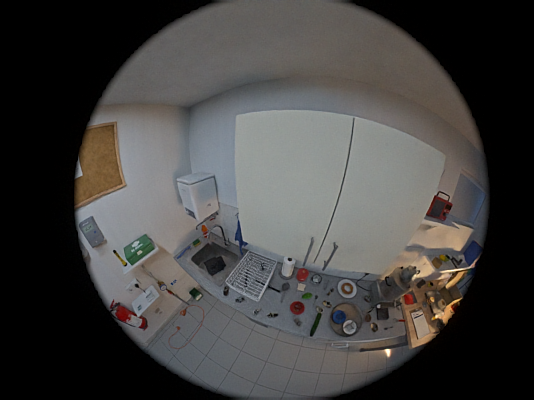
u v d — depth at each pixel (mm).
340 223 367
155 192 661
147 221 596
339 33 105
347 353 455
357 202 321
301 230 432
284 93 500
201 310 894
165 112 527
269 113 306
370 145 247
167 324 475
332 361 403
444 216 253
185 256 876
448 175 264
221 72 352
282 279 869
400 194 255
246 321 931
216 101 633
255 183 421
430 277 481
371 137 238
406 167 220
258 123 330
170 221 845
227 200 961
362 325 410
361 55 168
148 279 505
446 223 248
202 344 468
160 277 650
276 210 435
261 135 343
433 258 406
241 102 591
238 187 456
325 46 182
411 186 230
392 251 325
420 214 236
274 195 413
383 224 309
